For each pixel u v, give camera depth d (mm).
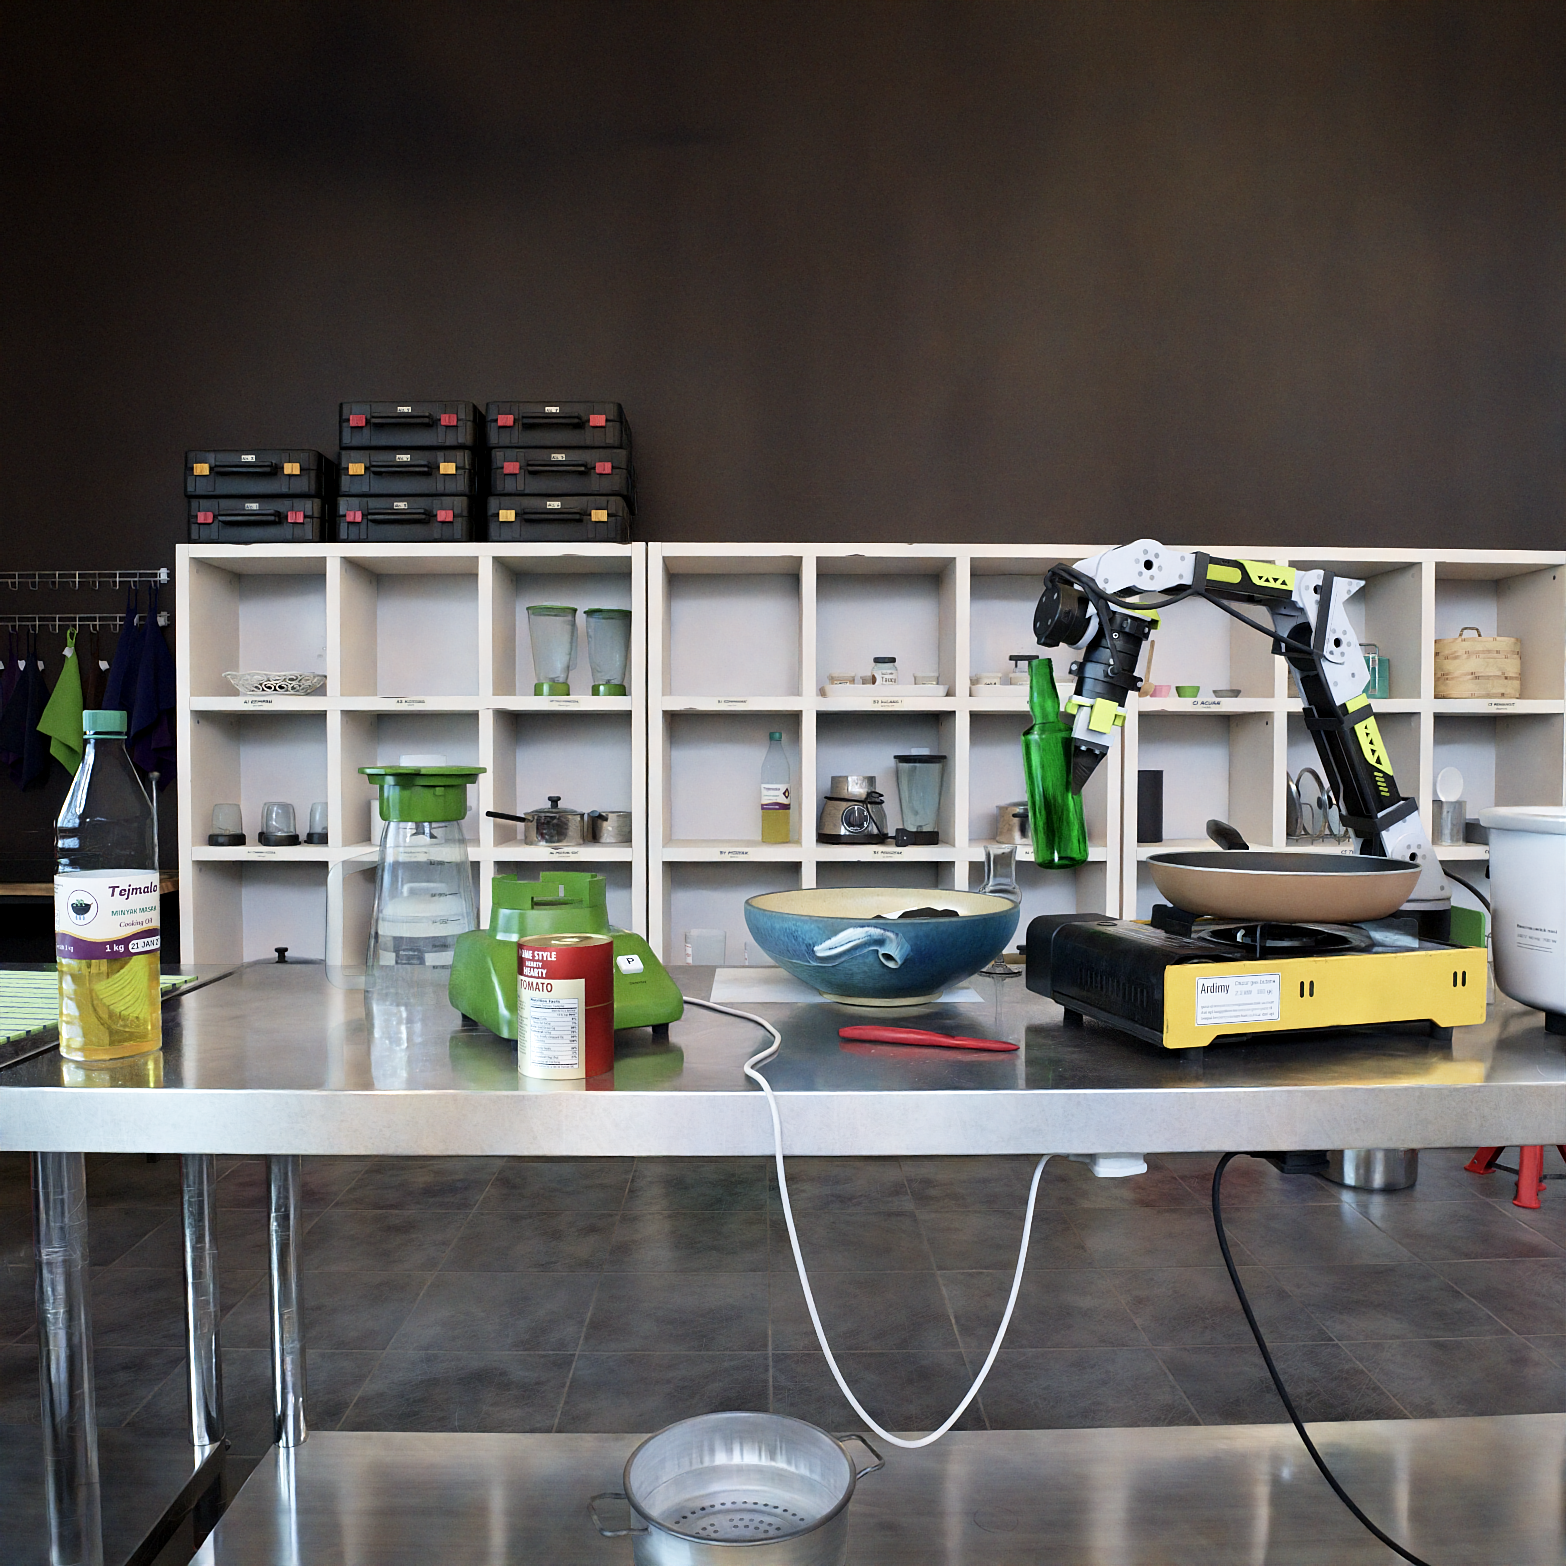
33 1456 1481
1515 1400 1989
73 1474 1018
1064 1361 2155
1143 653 3569
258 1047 1123
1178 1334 2251
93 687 3489
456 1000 1219
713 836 3567
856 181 3529
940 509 3560
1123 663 1314
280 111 3499
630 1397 2034
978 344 3547
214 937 3367
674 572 3524
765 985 1434
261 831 3410
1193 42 3530
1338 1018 1094
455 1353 2180
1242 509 3572
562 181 3517
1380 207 3552
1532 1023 1216
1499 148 3552
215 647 3373
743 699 3239
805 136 3523
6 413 3513
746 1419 1438
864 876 3577
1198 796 3584
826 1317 2332
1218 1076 1028
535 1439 1548
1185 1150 993
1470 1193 2955
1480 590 3578
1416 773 3290
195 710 3252
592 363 3533
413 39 3498
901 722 3565
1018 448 3558
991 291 3544
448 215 3515
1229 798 3579
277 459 3198
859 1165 3205
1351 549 3250
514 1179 3090
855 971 1260
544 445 3216
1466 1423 1564
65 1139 980
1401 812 1384
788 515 3554
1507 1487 1420
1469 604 3579
